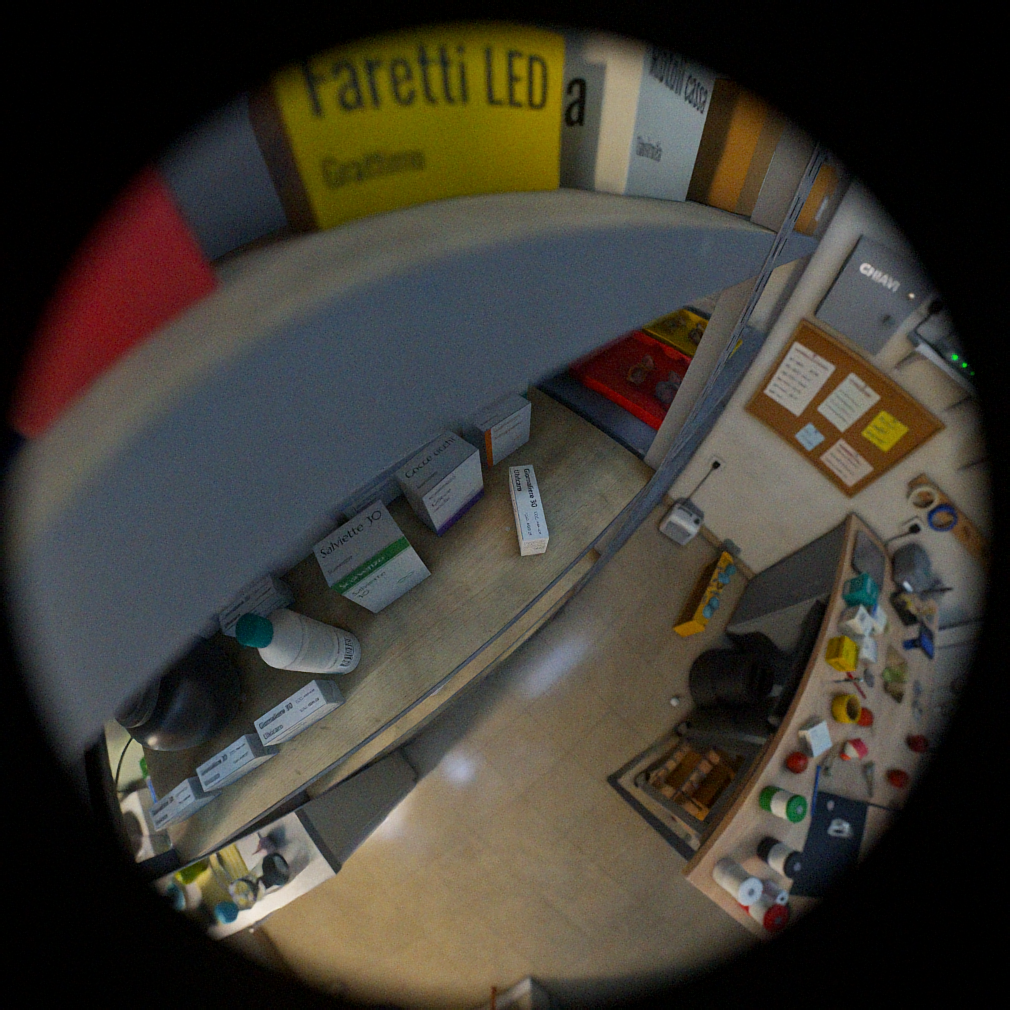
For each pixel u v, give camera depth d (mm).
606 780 1173
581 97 84
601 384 576
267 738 271
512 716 1390
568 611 1647
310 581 430
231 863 408
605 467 508
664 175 125
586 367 648
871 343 497
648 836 1000
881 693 512
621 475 498
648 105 76
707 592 1419
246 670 358
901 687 479
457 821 1117
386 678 361
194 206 133
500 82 57
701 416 571
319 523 61
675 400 383
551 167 98
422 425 64
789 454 1034
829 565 870
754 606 1305
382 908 845
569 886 906
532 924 805
